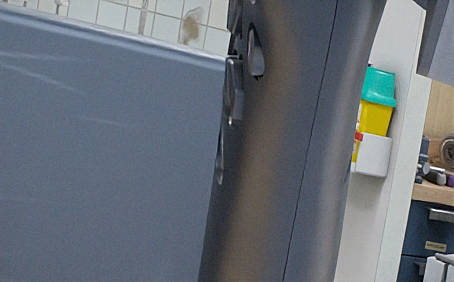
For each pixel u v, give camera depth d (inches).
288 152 7.31
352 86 6.91
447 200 138.06
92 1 137.59
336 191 7.78
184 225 24.82
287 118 7.07
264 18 6.62
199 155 24.73
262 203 7.81
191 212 24.86
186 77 24.25
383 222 124.72
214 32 147.13
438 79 6.51
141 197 24.15
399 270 136.98
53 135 22.87
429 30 6.25
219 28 147.46
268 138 7.31
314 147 7.25
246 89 7.31
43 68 22.53
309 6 6.31
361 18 6.40
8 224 22.68
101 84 23.24
